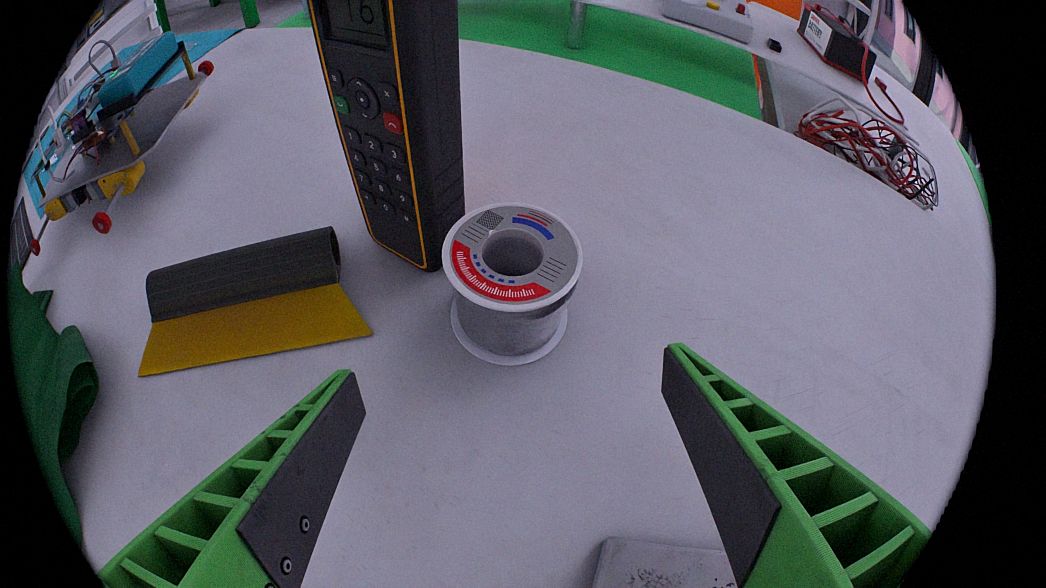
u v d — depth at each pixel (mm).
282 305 198
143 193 263
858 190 279
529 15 479
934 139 445
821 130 315
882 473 151
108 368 179
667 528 150
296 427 82
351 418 104
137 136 234
